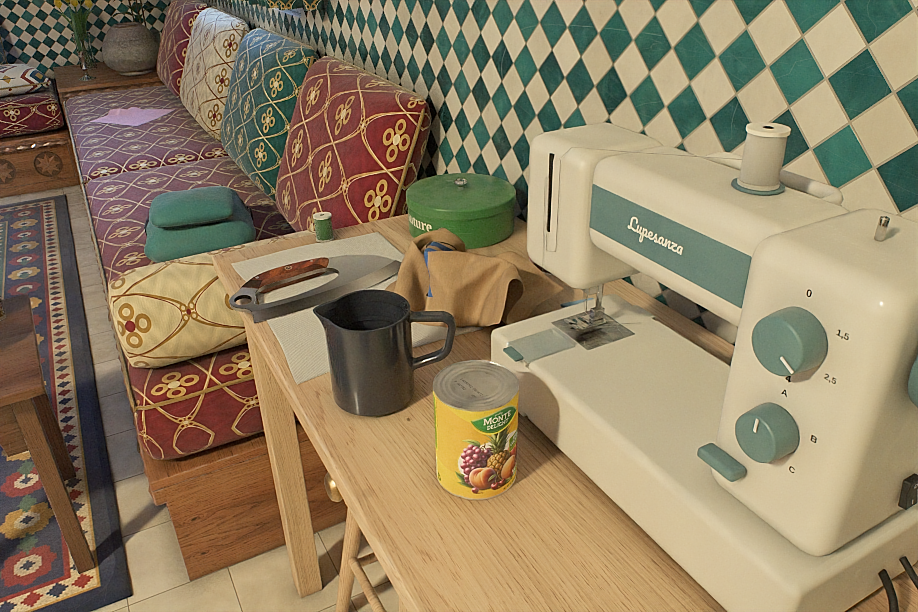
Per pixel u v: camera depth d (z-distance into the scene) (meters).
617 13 0.921
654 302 0.959
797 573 0.468
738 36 0.766
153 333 1.239
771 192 0.506
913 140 0.629
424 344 0.874
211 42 2.561
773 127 0.512
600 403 0.636
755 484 0.496
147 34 3.660
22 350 1.355
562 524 0.613
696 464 0.563
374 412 0.741
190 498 1.382
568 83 1.047
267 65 1.982
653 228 0.548
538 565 0.575
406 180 1.441
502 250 1.114
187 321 1.261
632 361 0.694
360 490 0.654
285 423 1.229
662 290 0.976
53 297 2.580
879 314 0.384
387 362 0.718
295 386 0.801
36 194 3.591
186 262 1.304
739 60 0.773
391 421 0.743
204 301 1.272
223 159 2.460
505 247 1.124
